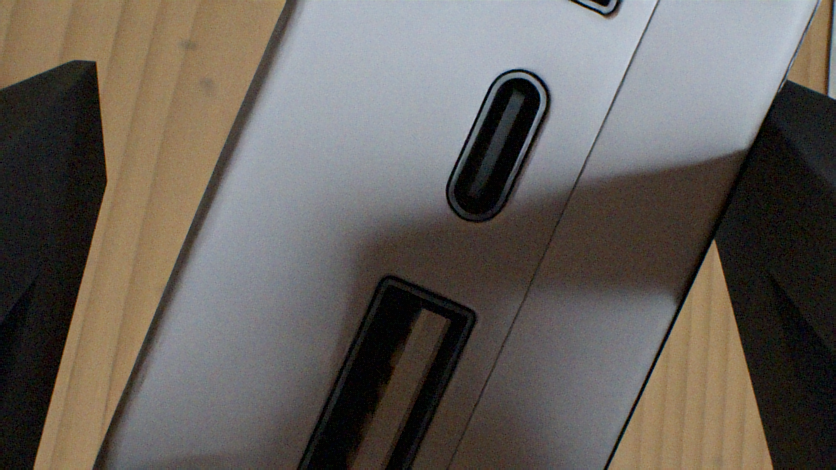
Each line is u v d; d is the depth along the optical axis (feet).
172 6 1.666
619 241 0.409
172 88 1.644
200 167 1.624
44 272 0.436
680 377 1.575
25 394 0.427
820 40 1.663
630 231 0.409
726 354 1.581
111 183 1.619
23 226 0.416
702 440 1.560
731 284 0.464
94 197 0.477
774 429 0.434
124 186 1.618
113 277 1.595
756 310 0.443
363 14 0.401
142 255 1.601
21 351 0.421
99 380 1.570
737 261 0.457
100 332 1.582
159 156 1.626
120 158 1.626
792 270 0.412
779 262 0.422
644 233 0.409
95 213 0.479
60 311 0.452
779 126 0.417
